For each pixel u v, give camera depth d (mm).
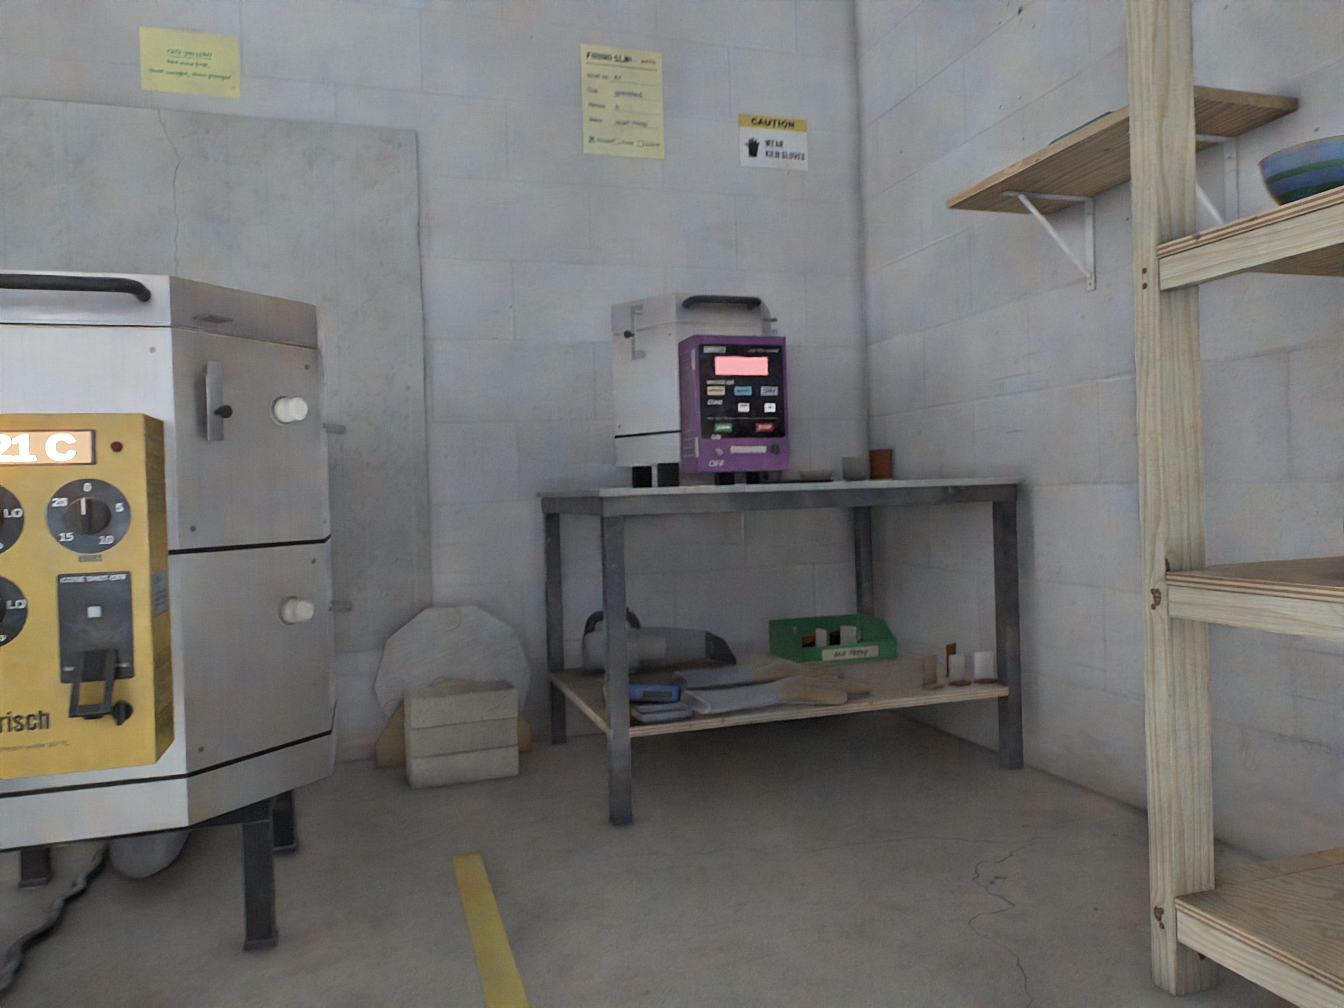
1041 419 2014
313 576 1419
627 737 1788
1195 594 1091
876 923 1350
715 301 2009
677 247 2542
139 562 1096
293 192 2243
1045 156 1623
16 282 1120
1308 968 970
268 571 1349
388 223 2308
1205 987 1146
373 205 2297
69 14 2115
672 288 2538
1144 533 1157
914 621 2509
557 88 2445
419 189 2341
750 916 1384
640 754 2260
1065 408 1944
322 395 1543
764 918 1376
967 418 2260
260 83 2233
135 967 1288
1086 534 1898
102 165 2124
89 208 2116
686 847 1660
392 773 2166
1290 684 1487
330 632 1546
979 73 2175
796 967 1233
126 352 1210
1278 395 1490
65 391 1190
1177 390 1135
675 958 1267
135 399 1213
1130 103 1157
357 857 1661
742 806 1866
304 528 1406
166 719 1165
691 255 2554
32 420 1064
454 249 2367
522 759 2249
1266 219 988
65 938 1381
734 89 2592
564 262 2450
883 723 2484
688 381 1972
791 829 1732
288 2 2252
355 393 2284
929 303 2396
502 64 2403
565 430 2450
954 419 2310
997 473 2159
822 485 1897
